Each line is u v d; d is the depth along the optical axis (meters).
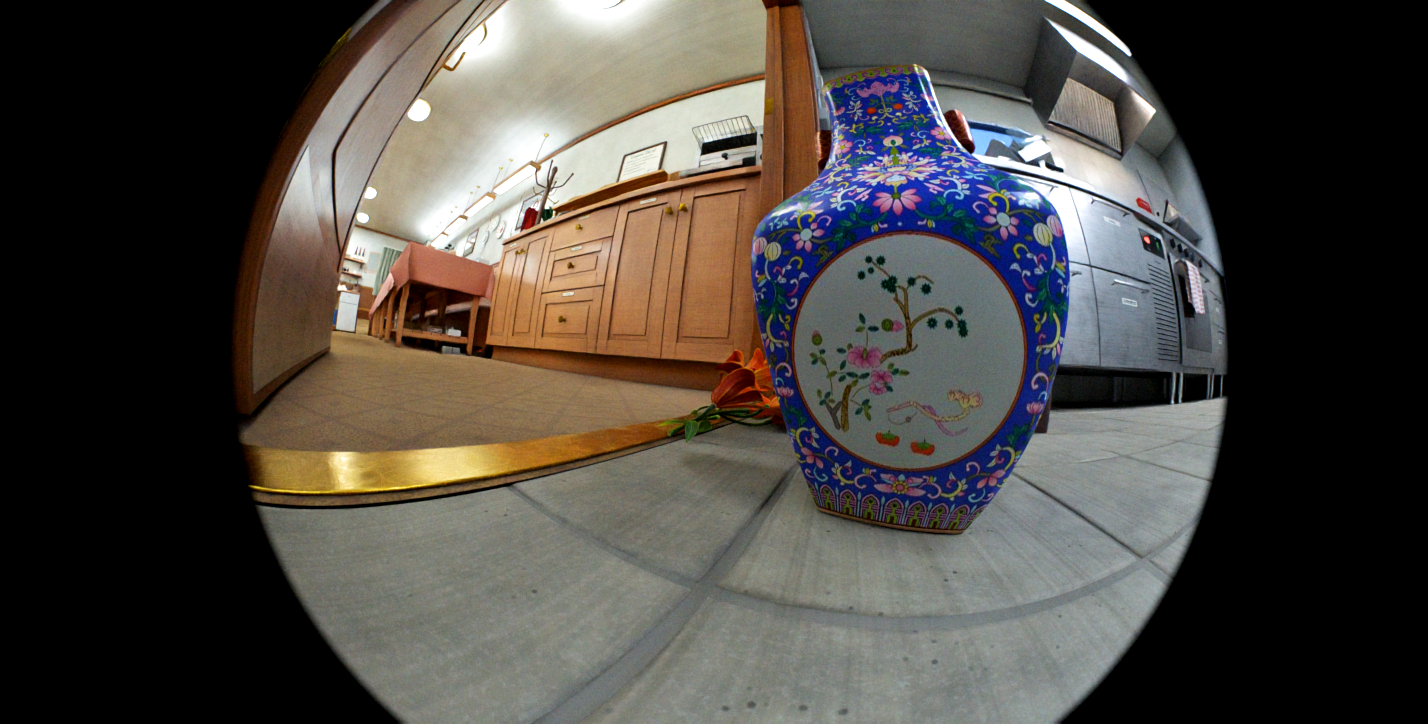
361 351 0.563
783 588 0.086
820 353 0.133
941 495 0.108
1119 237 0.436
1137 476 0.069
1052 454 0.202
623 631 0.057
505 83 1.572
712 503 0.160
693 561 0.100
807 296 0.133
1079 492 0.101
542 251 1.497
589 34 1.313
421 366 0.575
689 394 0.879
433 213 3.639
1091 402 0.868
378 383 0.251
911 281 0.105
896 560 0.097
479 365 0.993
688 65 1.785
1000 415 0.089
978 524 0.112
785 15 0.910
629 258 1.221
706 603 0.077
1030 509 0.109
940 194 0.097
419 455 0.116
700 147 1.296
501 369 0.966
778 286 0.143
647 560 0.098
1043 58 0.534
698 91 2.072
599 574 0.082
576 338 1.303
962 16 0.707
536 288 1.482
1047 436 0.291
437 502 0.087
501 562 0.070
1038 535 0.080
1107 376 0.807
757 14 1.239
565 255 1.396
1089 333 0.538
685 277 1.111
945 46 1.062
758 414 0.395
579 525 0.114
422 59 0.161
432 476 0.102
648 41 1.492
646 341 1.139
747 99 1.915
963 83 1.258
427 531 0.065
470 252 3.509
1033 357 0.079
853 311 0.121
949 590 0.068
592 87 1.931
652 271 1.167
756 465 0.241
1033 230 0.073
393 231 3.808
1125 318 0.442
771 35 0.921
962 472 0.101
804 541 0.120
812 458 0.146
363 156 0.183
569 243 1.396
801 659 0.052
